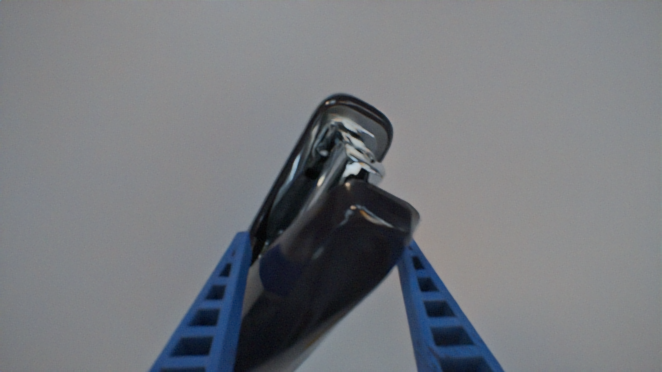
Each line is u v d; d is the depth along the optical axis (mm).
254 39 348
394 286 338
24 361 349
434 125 340
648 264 330
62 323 348
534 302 333
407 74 342
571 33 338
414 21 343
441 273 337
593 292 332
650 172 332
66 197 351
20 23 357
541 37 339
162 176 348
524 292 334
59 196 352
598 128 335
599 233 333
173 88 350
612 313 331
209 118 348
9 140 355
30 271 351
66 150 352
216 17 350
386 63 343
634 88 335
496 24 341
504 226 336
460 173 338
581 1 338
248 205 345
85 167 351
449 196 338
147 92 351
